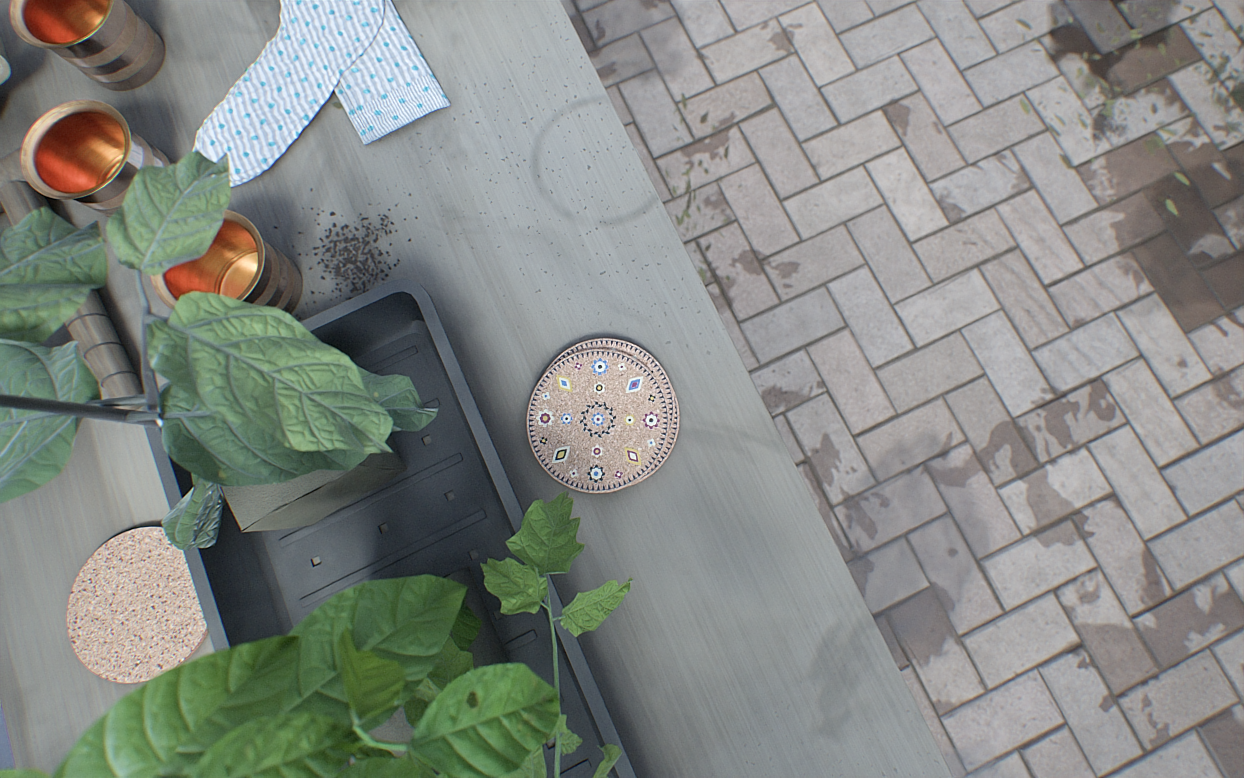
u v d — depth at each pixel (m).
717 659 0.399
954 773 1.154
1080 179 1.393
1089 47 1.459
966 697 1.180
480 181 0.470
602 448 0.414
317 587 0.410
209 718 0.161
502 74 0.488
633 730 0.392
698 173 1.408
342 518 0.418
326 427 0.221
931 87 1.444
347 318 0.407
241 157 0.468
